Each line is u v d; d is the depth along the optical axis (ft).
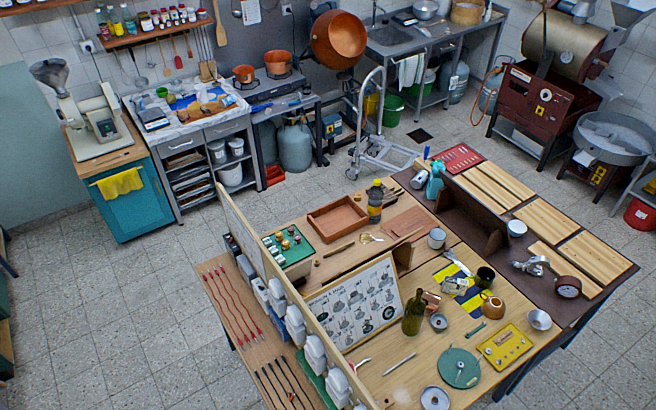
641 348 9.062
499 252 7.286
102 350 9.078
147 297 9.975
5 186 10.434
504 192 8.217
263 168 11.895
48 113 9.969
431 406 5.540
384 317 6.268
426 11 13.333
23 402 8.351
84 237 11.250
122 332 9.364
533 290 6.758
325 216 7.853
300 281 6.762
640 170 10.503
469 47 15.779
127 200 10.087
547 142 12.269
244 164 12.413
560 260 7.090
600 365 8.807
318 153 12.756
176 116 10.017
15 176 10.420
